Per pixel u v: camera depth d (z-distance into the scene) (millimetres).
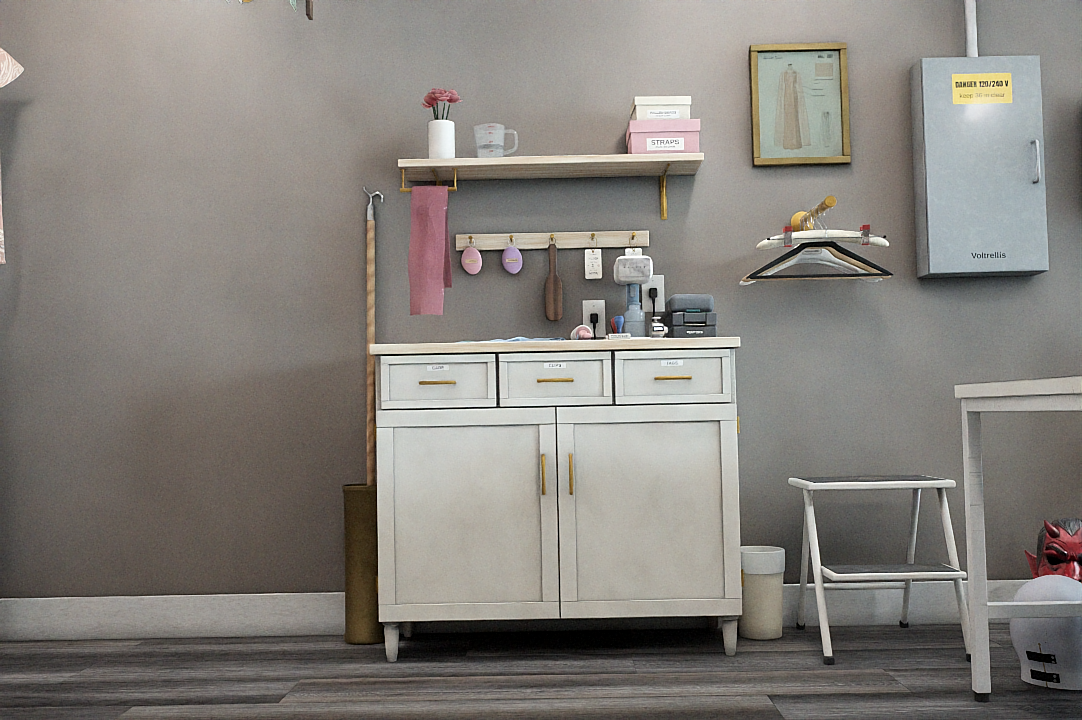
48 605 3261
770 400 3279
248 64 3348
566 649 2983
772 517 3262
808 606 3235
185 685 2663
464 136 3329
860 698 2419
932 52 3325
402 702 2463
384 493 2861
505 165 3136
